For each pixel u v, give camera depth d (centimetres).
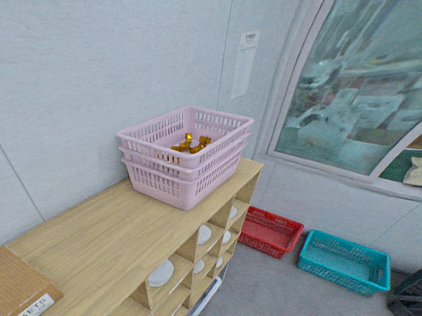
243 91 129.2
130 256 58.4
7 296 41.5
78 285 52.1
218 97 111.4
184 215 70.5
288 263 201.8
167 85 81.0
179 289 100.4
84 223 67.2
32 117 52.1
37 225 66.8
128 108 72.6
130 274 54.4
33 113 51.9
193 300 120.2
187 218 69.5
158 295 74.3
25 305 42.0
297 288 183.5
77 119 61.1
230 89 116.9
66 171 66.0
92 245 61.0
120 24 58.3
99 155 72.4
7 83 46.2
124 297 50.5
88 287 51.8
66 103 56.7
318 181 184.4
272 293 180.0
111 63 60.7
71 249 59.9
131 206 73.4
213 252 112.7
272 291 181.3
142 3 61.0
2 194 55.0
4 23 44.1
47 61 49.5
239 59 109.7
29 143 54.4
